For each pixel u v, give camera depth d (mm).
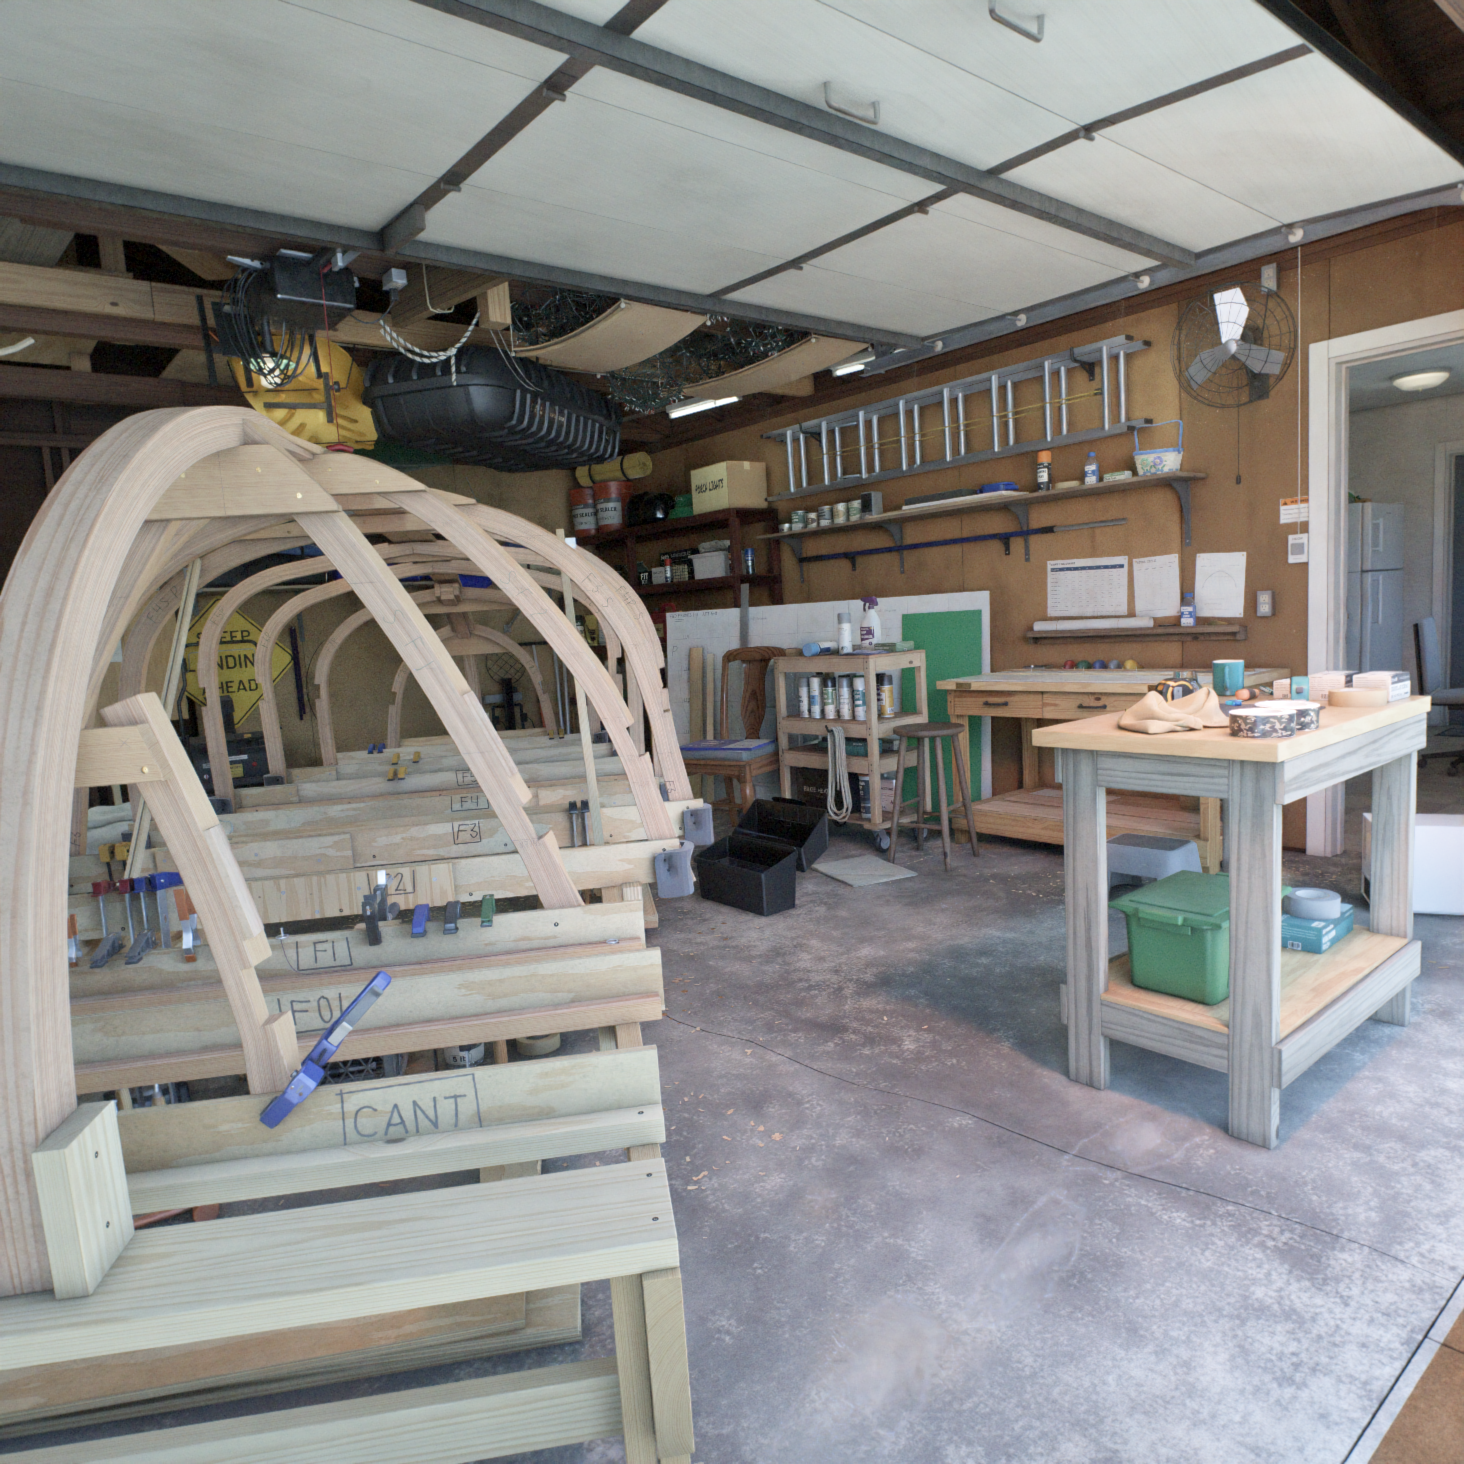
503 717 7737
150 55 1908
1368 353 3832
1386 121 2449
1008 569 5213
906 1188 2004
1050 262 3458
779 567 6537
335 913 2788
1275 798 1953
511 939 2267
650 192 2685
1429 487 7340
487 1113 1466
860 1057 2605
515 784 2257
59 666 1258
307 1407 1278
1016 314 4052
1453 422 7174
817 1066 2569
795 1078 2511
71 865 3246
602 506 7489
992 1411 1434
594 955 1942
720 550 6619
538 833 3469
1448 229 3585
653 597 7703
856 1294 1702
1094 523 4733
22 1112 1125
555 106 2206
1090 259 3451
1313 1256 1716
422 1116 1452
